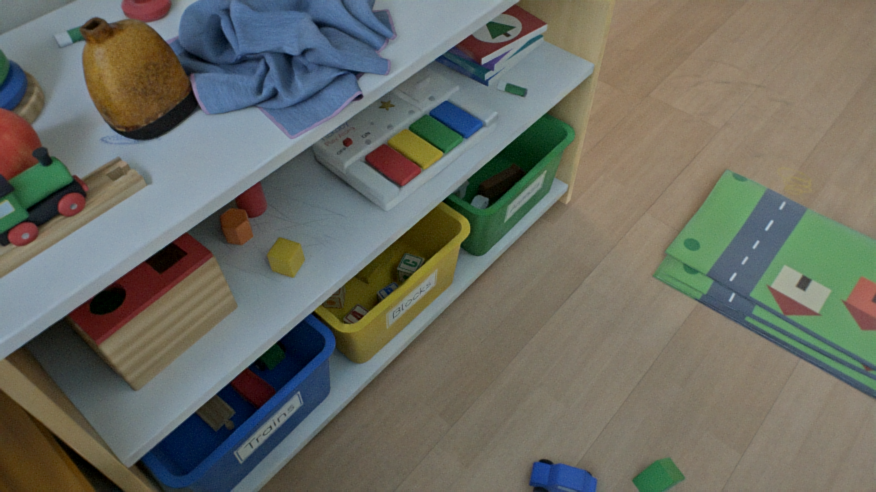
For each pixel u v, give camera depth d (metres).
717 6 1.855
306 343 1.017
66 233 0.541
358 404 1.108
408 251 1.232
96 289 0.524
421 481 1.026
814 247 1.258
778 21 1.806
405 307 1.069
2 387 0.511
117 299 0.774
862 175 1.435
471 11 0.747
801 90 1.619
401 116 0.963
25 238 0.518
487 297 1.242
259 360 1.064
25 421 0.652
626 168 1.454
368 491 1.017
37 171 0.510
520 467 1.039
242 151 0.605
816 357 1.142
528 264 1.290
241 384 1.033
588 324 1.203
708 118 1.557
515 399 1.111
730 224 1.311
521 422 1.086
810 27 1.787
